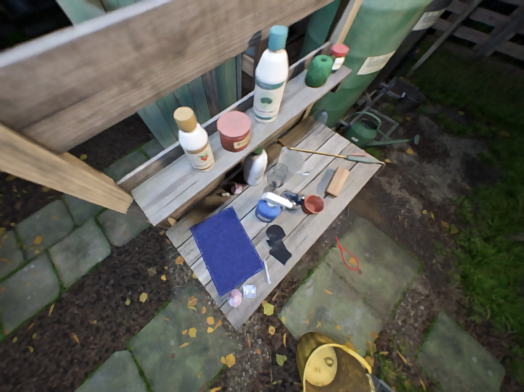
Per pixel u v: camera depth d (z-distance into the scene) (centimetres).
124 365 116.0
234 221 75.0
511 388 108.2
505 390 107.9
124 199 42.4
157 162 44.7
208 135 51.6
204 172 47.2
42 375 114.8
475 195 161.3
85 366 116.3
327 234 149.2
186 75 32.6
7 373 115.6
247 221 75.3
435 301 127.8
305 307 127.6
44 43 19.1
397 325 122.1
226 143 46.6
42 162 25.1
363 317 124.5
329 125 146.0
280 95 46.0
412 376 111.3
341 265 138.7
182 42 28.1
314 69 55.2
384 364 113.0
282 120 54.5
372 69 99.9
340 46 57.7
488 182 166.6
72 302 131.8
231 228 73.8
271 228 73.7
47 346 121.1
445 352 115.7
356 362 97.0
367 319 123.9
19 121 21.5
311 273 136.6
